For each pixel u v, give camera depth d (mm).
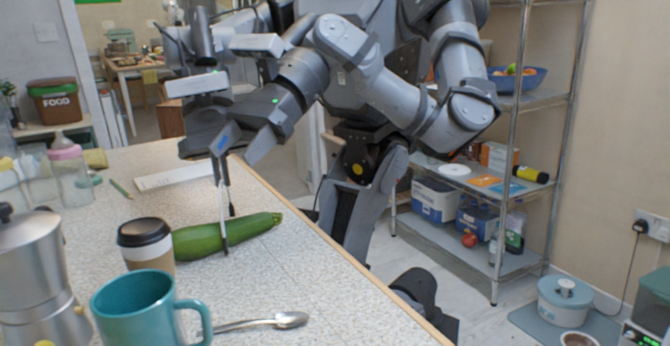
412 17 859
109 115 2392
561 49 1756
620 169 1658
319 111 2856
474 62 788
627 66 1557
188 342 491
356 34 714
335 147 3099
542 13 1793
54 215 488
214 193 925
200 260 681
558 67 1785
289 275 631
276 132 656
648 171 1573
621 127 1620
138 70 4761
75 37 2181
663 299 1418
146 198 921
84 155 1160
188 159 752
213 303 579
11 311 467
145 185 968
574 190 1845
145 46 5583
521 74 1546
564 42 1739
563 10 1714
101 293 454
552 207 1913
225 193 923
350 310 551
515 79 1558
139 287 487
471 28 812
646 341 1498
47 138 2255
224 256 688
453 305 1953
